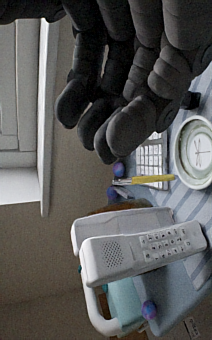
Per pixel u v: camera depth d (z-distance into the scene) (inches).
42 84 19.09
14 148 28.41
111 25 3.35
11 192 26.74
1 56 21.49
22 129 26.92
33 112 26.15
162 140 15.63
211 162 11.73
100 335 41.02
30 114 26.15
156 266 10.98
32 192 27.59
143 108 2.63
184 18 1.98
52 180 25.78
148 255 10.80
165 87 2.56
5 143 27.50
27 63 22.62
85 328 41.32
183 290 14.71
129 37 3.49
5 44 20.98
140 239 11.12
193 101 12.49
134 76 3.29
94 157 26.00
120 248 9.91
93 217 12.79
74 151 24.40
